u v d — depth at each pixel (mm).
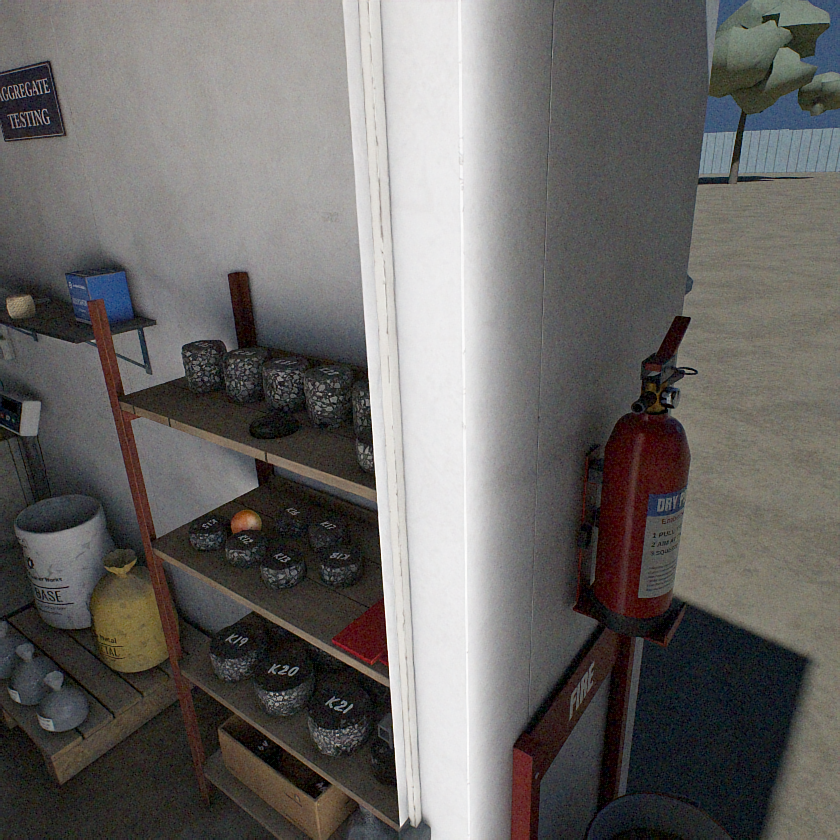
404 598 727
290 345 1626
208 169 1598
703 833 1154
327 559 1404
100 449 2520
